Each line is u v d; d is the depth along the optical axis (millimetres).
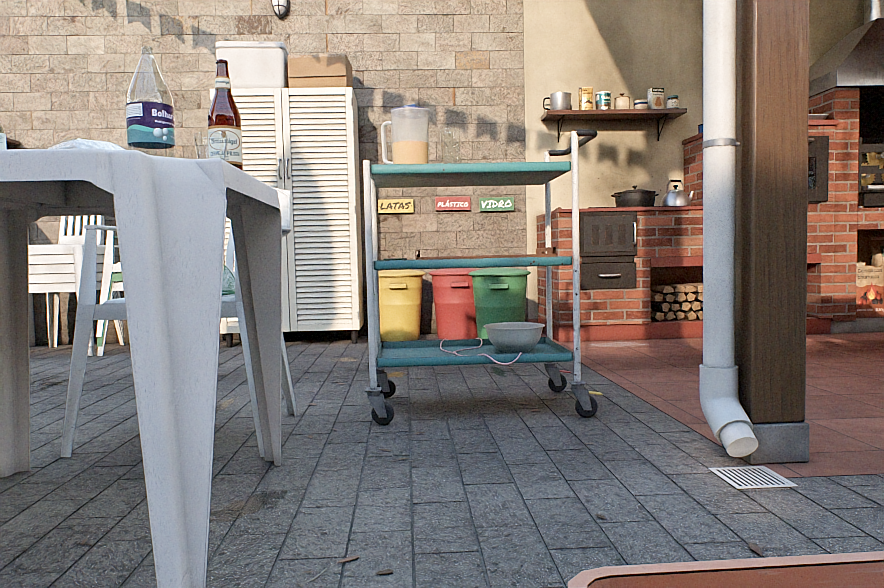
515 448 1805
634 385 2614
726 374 1631
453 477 1579
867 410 2128
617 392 2496
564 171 2078
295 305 4033
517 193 4502
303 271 4033
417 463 1695
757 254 1591
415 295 4165
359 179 4405
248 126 3965
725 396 1634
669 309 4117
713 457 1687
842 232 3996
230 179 1118
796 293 1602
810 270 4086
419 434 1971
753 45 1565
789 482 1485
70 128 4328
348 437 1956
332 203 4019
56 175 954
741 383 1661
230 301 1811
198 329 1045
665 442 1830
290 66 4029
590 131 2058
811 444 1774
